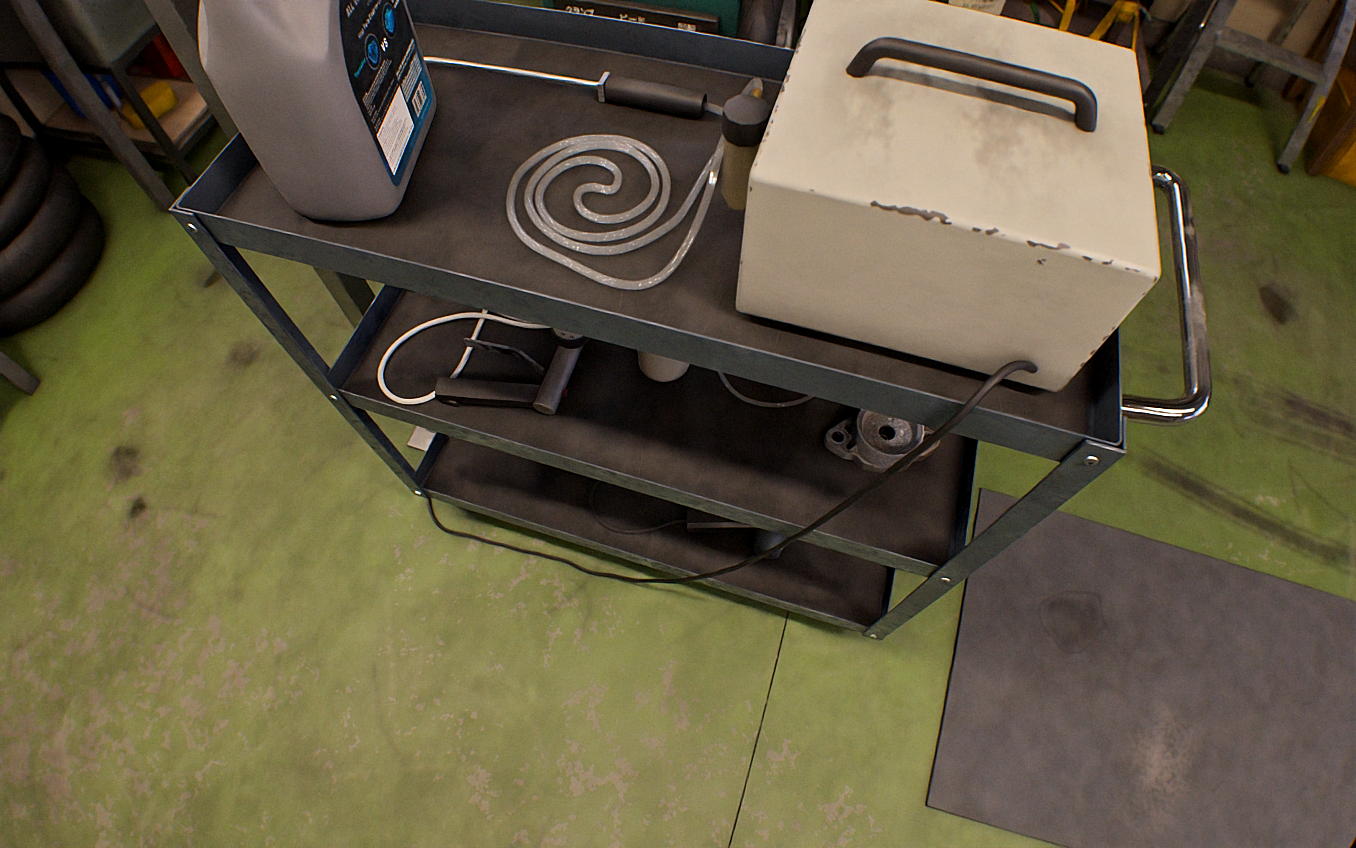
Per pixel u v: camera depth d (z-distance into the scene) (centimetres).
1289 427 133.6
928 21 48.6
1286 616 114.1
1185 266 51.8
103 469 132.9
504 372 88.8
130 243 163.3
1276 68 184.0
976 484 129.1
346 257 55.3
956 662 113.1
